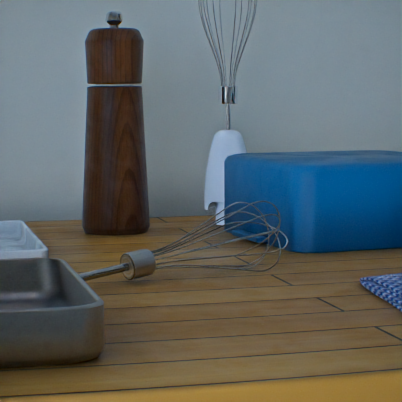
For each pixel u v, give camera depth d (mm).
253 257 804
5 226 891
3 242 864
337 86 1115
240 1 1083
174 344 533
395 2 1121
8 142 1042
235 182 921
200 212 1093
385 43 1123
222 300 643
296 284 693
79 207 1064
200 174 1089
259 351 517
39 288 629
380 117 1129
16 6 1031
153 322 583
